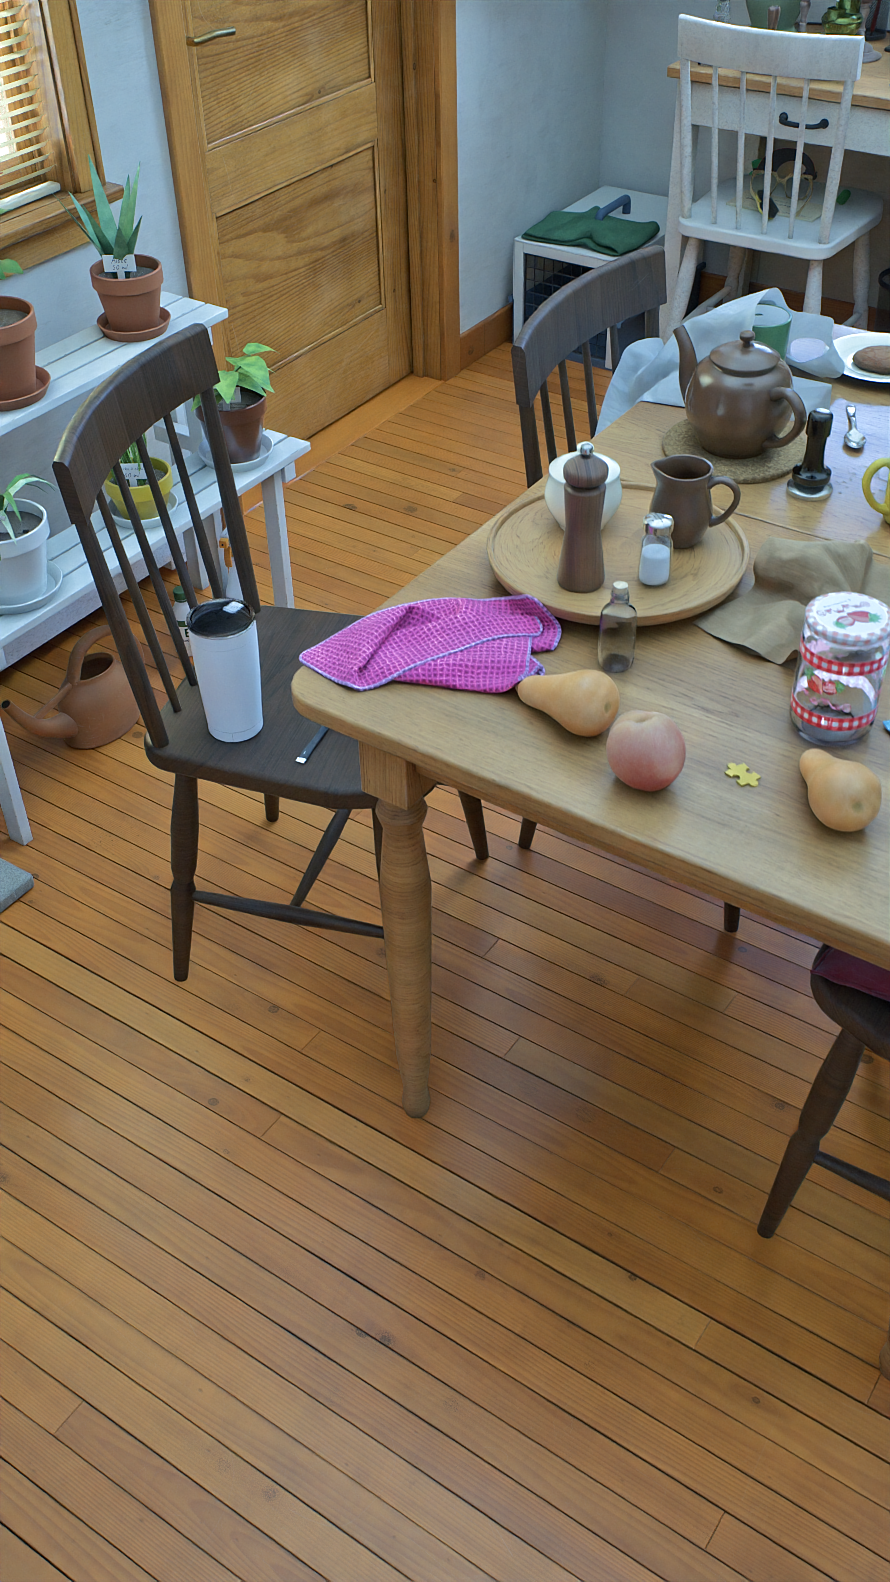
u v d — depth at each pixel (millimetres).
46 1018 2247
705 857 1387
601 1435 1740
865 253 3648
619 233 3841
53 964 2333
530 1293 1880
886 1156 2027
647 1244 1930
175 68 2760
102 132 2691
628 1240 1935
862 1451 1720
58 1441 1749
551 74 3837
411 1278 1899
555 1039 2195
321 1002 2260
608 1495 1687
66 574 2463
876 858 1381
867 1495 1683
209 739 2029
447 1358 1816
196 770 2003
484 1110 2099
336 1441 1740
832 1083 1730
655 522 1639
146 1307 1877
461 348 3915
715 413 1904
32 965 2332
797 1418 1751
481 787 1496
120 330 2628
